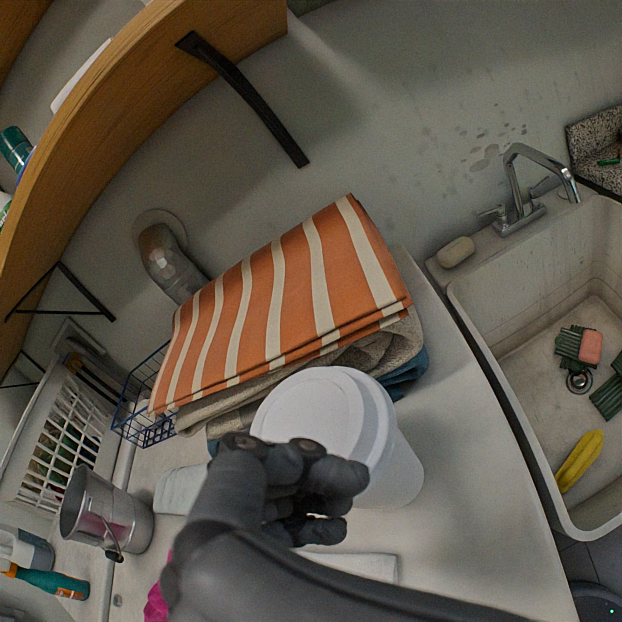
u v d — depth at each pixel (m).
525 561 0.110
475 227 0.574
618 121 0.326
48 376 0.442
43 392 0.412
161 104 0.300
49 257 0.417
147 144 0.413
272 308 0.283
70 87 0.149
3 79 0.201
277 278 0.323
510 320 0.578
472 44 0.313
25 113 0.279
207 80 0.337
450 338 0.304
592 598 0.214
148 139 0.407
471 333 0.422
